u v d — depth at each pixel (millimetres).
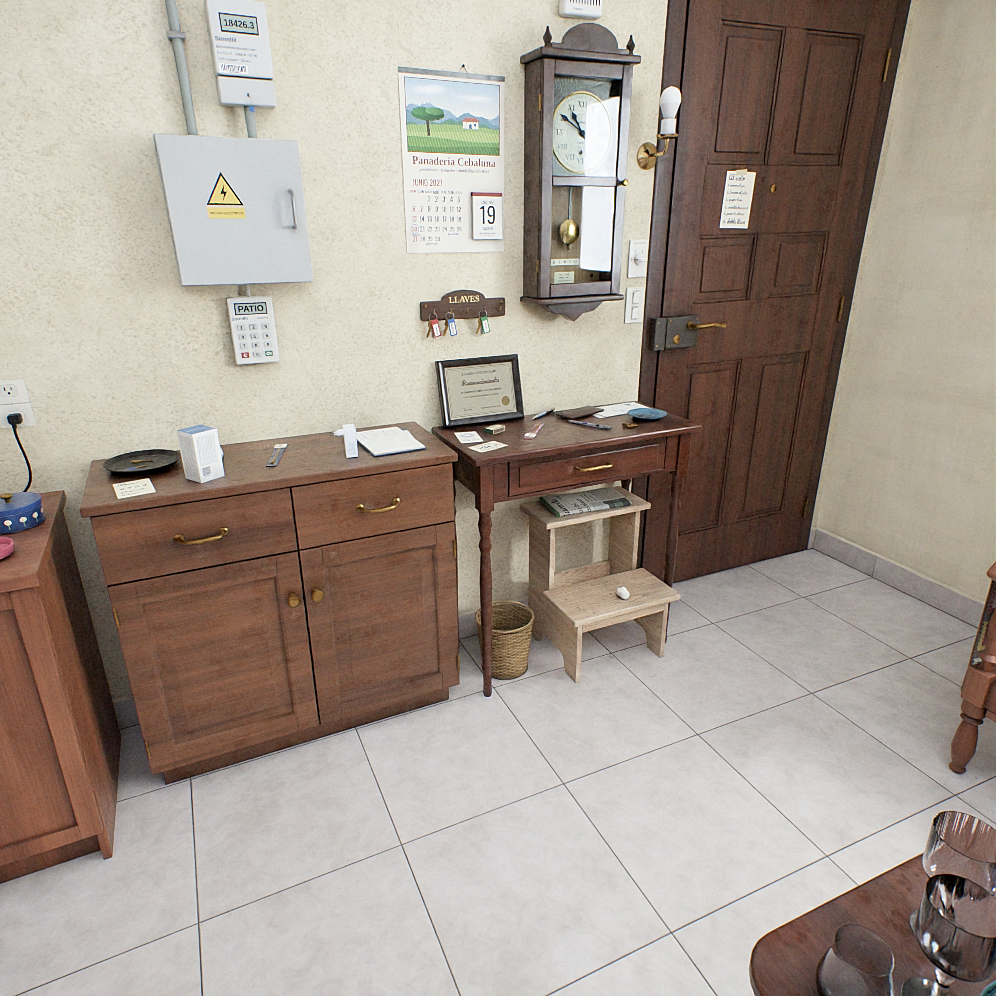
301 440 1929
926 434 2570
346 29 1703
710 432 2629
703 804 1767
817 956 954
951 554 2561
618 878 1573
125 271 1677
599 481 2063
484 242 2018
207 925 1483
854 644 2423
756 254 2436
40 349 1659
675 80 2096
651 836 1678
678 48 2067
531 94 1894
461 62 1836
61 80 1517
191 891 1558
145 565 1584
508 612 2333
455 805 1768
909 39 2414
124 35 1536
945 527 2564
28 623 1377
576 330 2247
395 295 1964
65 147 1556
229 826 1719
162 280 1715
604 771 1872
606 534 2594
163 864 1623
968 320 2378
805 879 1572
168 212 1602
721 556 2884
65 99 1530
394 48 1760
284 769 1891
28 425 1696
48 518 1584
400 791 1813
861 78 2372
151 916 1506
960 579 2547
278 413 1937
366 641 1900
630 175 2145
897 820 1725
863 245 2645
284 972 1390
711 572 2891
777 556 3033
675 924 1473
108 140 1583
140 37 1548
